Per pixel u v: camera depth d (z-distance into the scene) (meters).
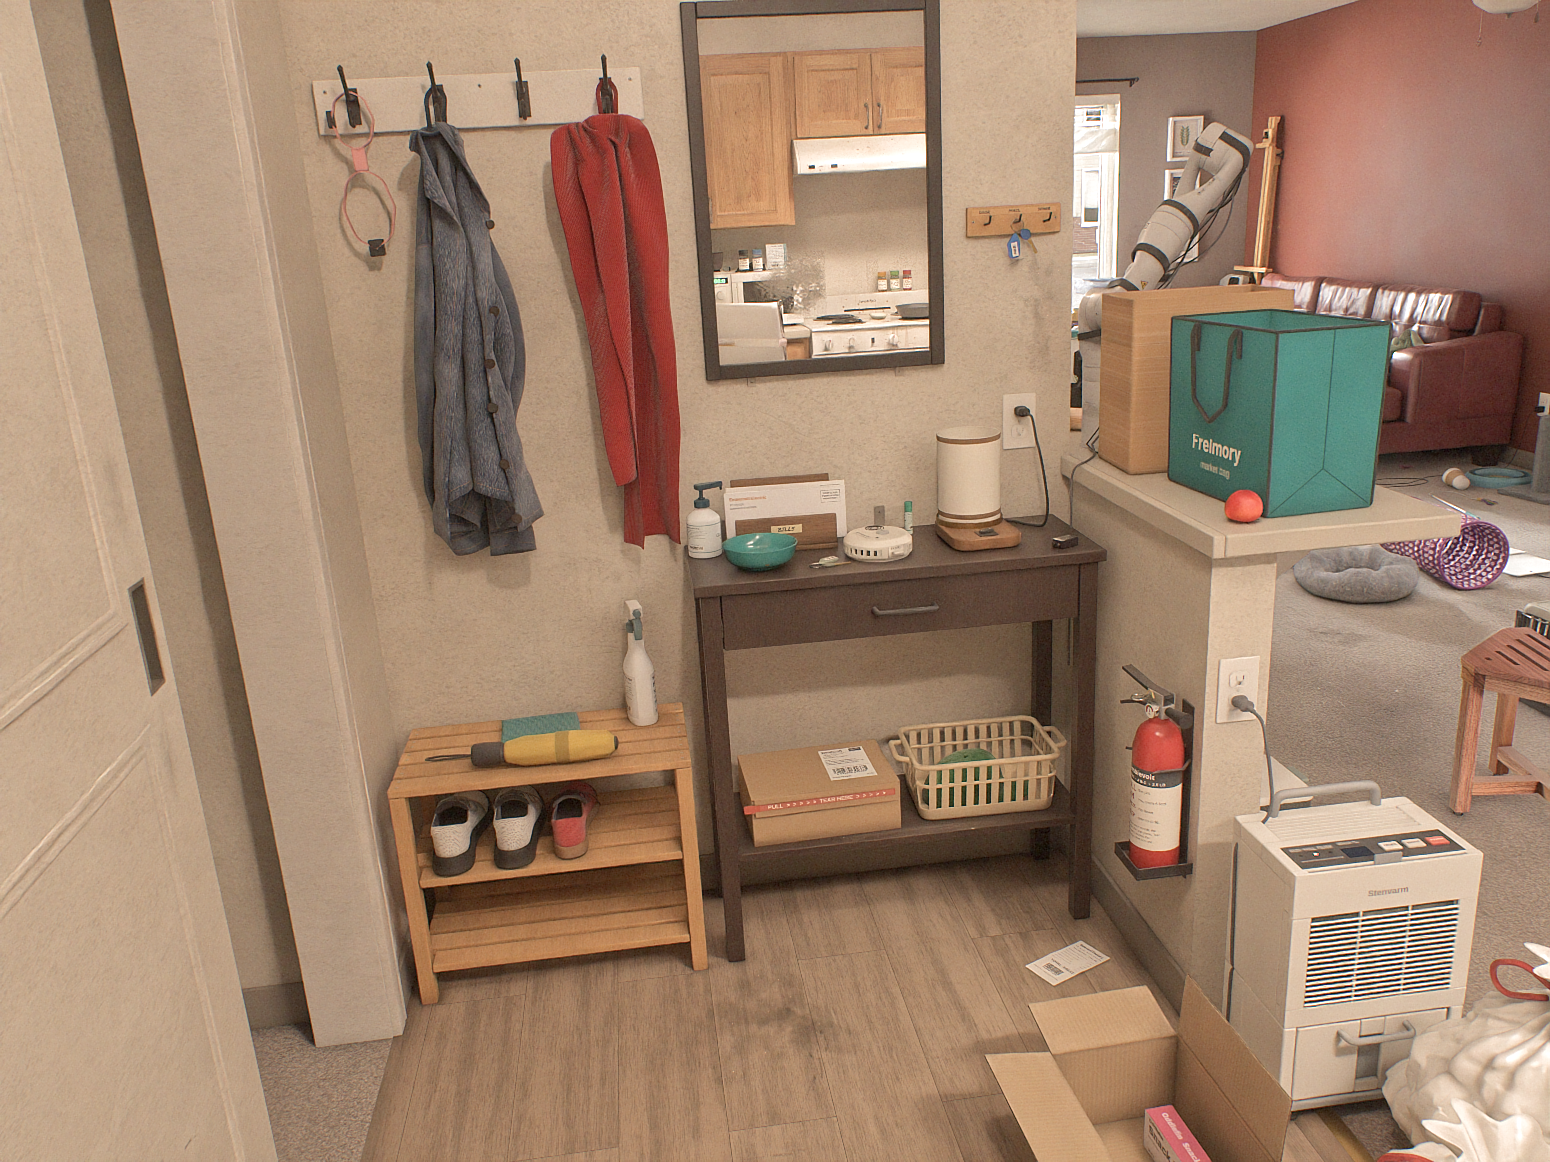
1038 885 2.677
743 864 2.725
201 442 1.939
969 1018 2.254
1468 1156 1.249
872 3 2.241
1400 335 6.364
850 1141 1.974
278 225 2.009
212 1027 1.502
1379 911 1.858
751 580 2.230
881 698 2.667
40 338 1.222
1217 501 2.117
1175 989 2.233
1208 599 1.988
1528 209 5.995
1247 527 1.946
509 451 2.247
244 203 1.849
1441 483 5.955
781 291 2.376
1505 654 2.788
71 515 1.254
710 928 2.584
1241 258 8.748
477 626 2.501
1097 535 2.446
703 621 2.243
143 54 1.775
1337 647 3.942
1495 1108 1.611
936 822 2.478
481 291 2.176
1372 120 7.149
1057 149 2.381
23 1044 1.073
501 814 2.498
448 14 2.174
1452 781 2.863
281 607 2.031
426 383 2.204
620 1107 2.078
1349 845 1.882
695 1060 2.183
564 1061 2.200
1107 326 2.410
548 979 2.441
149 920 1.352
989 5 2.289
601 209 2.208
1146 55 8.259
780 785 2.442
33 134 1.246
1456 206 6.504
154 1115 1.320
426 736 2.485
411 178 2.243
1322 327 1.909
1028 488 2.573
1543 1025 1.637
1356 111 7.293
